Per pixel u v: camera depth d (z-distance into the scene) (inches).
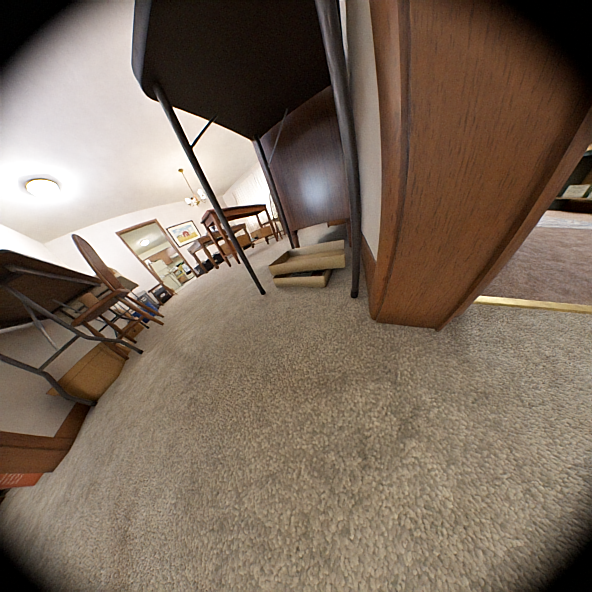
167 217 80.05
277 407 5.94
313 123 8.51
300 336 9.62
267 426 5.20
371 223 9.49
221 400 6.95
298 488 2.74
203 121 26.68
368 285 10.44
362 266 15.03
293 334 10.03
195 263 118.42
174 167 44.86
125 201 40.91
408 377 4.63
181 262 197.66
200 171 6.52
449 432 2.24
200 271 116.67
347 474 2.74
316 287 14.39
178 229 92.49
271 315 13.04
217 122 6.12
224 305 20.07
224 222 10.21
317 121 8.20
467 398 2.62
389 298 6.09
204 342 13.43
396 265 4.64
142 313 23.58
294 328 10.48
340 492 2.32
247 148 59.91
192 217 102.17
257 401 6.47
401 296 5.59
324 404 5.34
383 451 2.94
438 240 2.96
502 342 2.84
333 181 14.11
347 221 18.79
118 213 43.91
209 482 3.10
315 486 2.68
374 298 7.54
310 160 12.71
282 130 10.06
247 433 5.02
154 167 35.69
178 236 94.44
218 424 5.64
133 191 39.50
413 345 5.71
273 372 7.83
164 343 17.75
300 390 6.36
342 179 13.38
